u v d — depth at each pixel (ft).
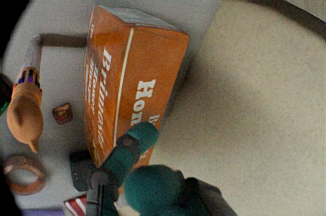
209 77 0.971
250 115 0.833
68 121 0.643
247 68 0.814
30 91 0.192
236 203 0.926
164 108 0.522
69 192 0.968
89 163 0.834
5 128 0.414
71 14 0.421
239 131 0.883
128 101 0.406
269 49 0.723
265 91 0.768
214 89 0.958
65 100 0.615
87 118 0.646
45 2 0.317
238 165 0.903
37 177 0.681
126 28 0.295
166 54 0.391
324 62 0.555
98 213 0.220
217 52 0.915
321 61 0.564
